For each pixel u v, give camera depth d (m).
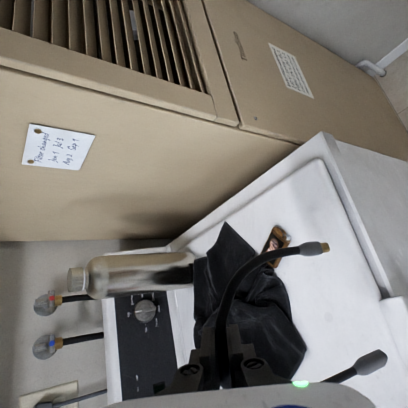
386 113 1.125
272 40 0.819
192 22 0.612
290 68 0.797
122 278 0.575
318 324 0.430
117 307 0.758
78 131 0.465
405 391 0.337
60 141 0.472
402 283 0.412
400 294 0.388
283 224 0.494
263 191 0.572
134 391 0.690
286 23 1.007
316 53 0.983
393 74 1.275
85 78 0.388
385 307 0.363
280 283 0.487
